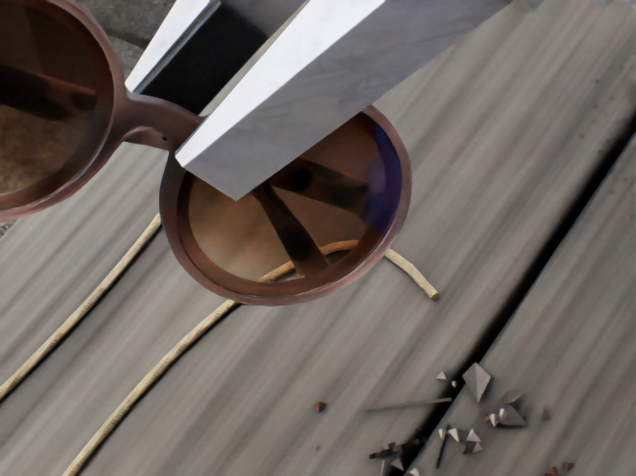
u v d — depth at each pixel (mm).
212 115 428
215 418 520
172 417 522
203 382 530
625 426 507
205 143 425
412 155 584
